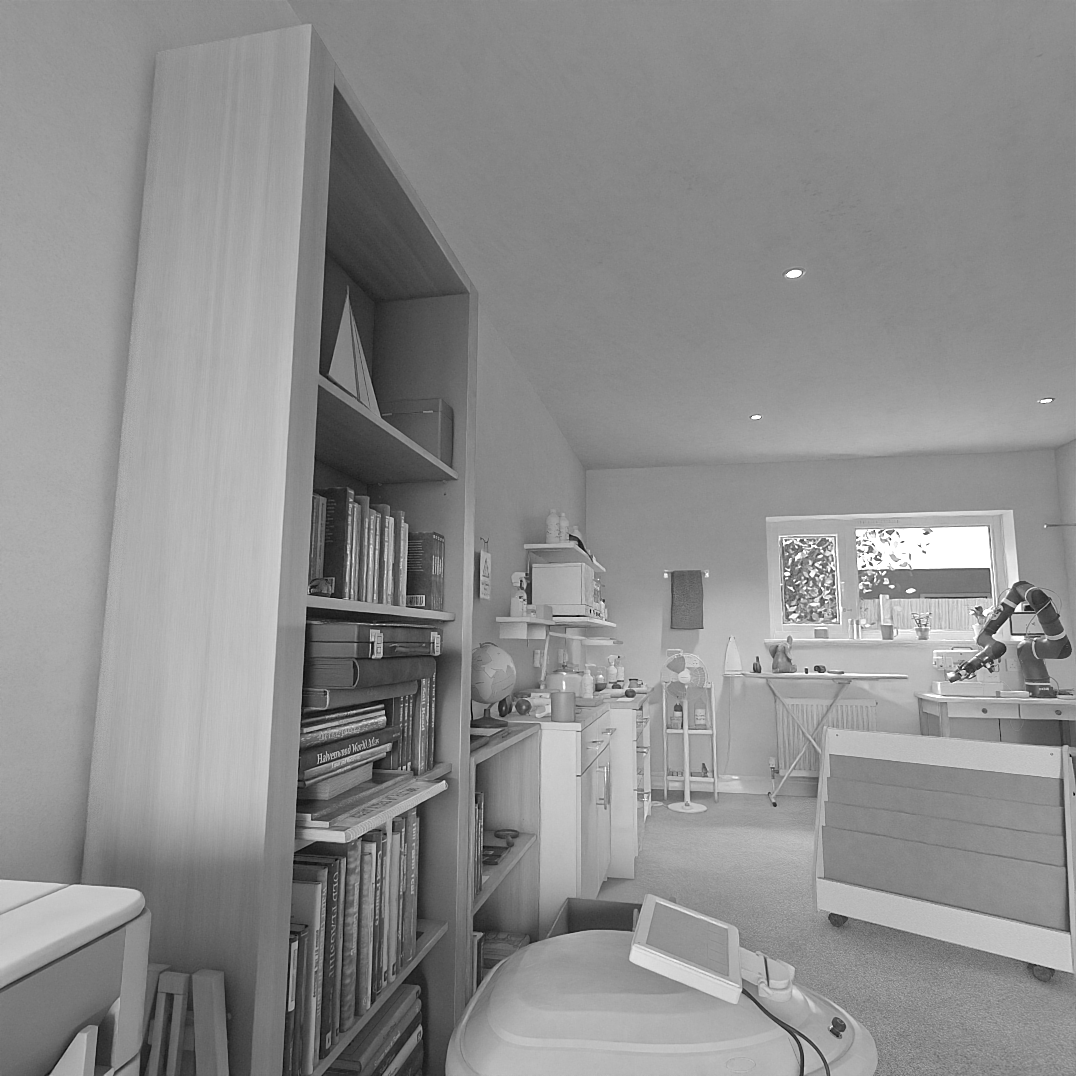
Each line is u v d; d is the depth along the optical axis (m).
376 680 1.128
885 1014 2.140
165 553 1.028
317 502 1.226
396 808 1.197
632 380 3.884
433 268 1.754
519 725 2.490
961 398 4.133
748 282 2.823
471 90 1.849
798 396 4.118
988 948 2.426
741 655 5.450
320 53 1.131
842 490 5.464
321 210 1.122
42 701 0.957
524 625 3.092
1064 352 3.476
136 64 1.149
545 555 3.982
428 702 1.610
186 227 1.102
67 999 0.432
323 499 1.255
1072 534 4.974
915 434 4.846
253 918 0.924
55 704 0.976
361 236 1.618
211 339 1.063
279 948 0.963
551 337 3.343
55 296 0.991
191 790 0.968
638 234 2.496
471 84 1.830
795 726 5.209
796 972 2.409
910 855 2.674
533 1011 1.191
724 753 5.378
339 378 1.508
